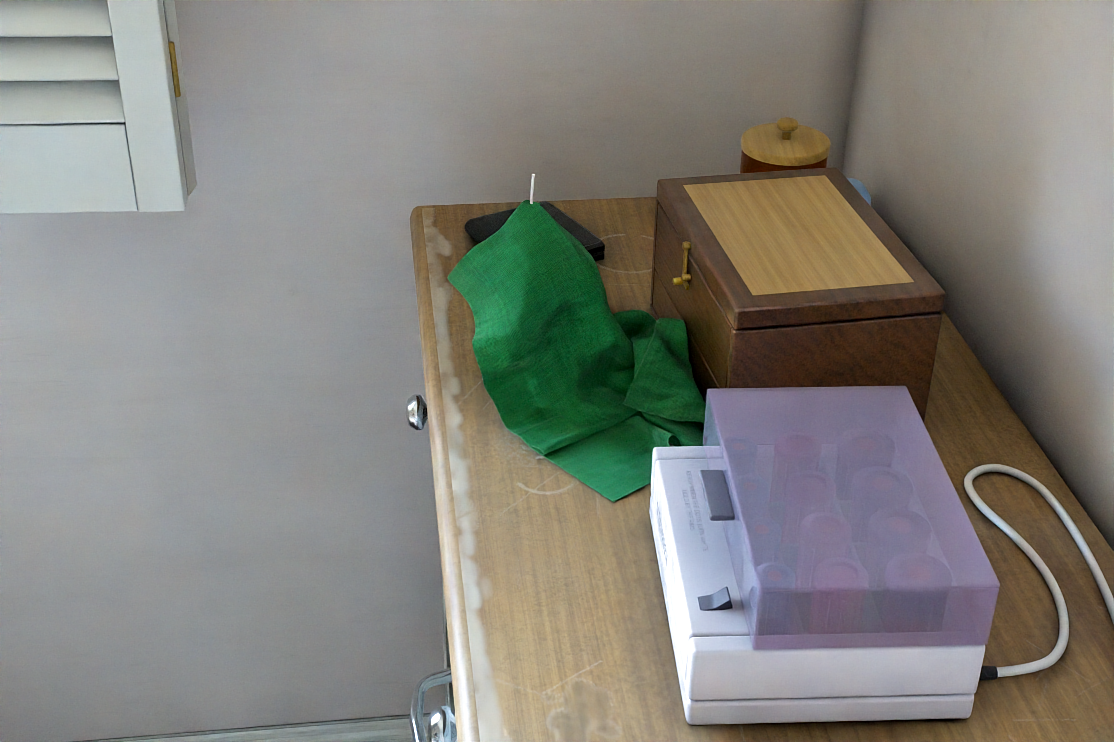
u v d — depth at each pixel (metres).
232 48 1.507
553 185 1.628
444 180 1.609
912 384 1.141
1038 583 1.015
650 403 1.163
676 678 0.930
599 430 1.155
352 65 1.531
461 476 1.109
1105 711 0.913
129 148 1.350
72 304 1.632
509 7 1.520
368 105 1.555
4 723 1.925
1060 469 1.161
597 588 1.002
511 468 1.119
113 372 1.681
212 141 1.555
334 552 1.849
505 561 1.025
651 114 1.599
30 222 1.577
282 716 1.977
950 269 1.362
